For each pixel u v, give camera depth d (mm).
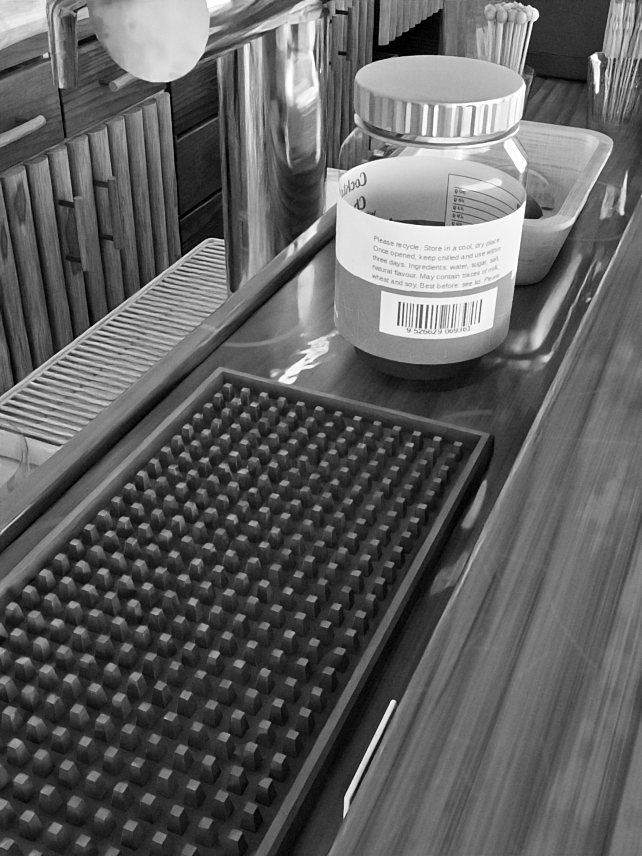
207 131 2555
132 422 473
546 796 265
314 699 330
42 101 1945
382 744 279
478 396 497
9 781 309
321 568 389
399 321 474
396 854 250
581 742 279
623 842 254
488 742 279
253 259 730
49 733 324
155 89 2293
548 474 379
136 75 561
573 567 337
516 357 529
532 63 954
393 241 453
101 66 2089
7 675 344
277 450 451
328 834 299
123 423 466
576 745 278
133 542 389
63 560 381
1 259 1925
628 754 276
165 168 2397
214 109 2561
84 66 2038
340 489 424
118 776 311
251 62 652
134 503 409
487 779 269
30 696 328
